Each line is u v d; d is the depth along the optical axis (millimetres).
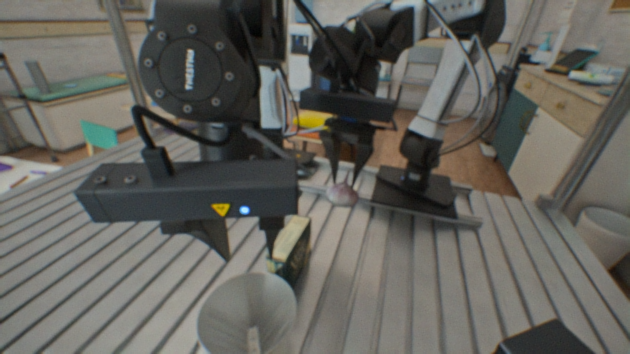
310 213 655
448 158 2587
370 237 578
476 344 403
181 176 164
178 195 157
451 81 559
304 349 390
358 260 524
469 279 498
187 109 160
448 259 537
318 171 807
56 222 565
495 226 645
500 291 479
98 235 540
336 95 350
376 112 345
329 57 336
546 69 1902
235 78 162
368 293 461
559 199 686
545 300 468
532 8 2992
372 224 615
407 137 631
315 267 502
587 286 499
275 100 583
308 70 3664
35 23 2219
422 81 3314
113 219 164
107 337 378
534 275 514
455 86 540
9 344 368
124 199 156
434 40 3399
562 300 470
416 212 649
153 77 157
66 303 417
